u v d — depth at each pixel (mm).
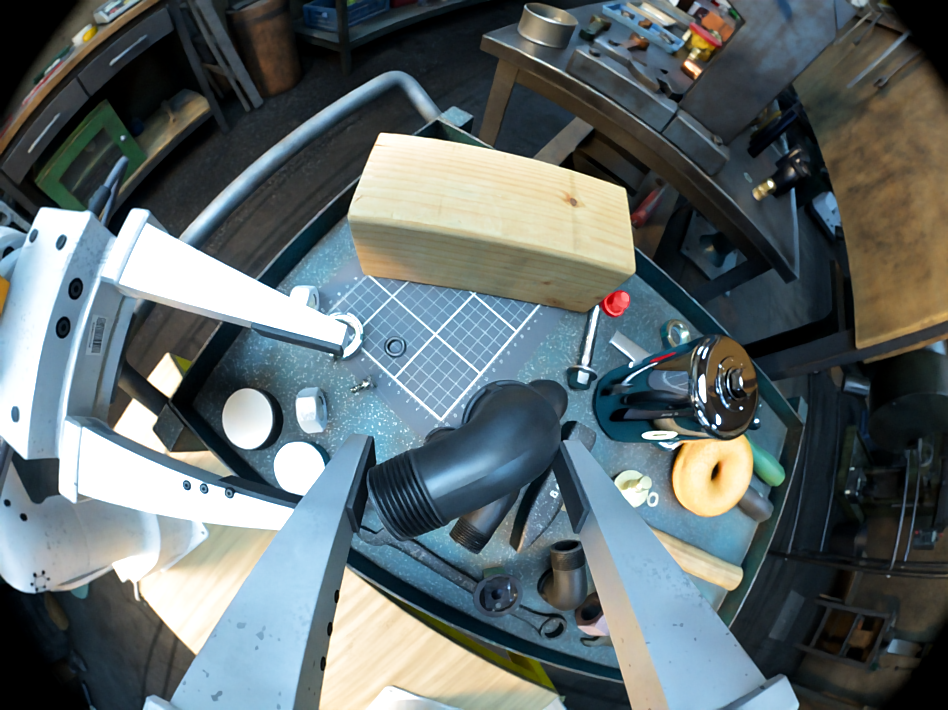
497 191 218
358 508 87
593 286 252
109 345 85
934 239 125
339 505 79
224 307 89
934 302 126
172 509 71
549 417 106
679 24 613
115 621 537
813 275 1819
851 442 1434
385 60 1432
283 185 1143
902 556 814
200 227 202
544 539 257
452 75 1475
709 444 258
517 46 373
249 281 93
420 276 268
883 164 217
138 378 186
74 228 53
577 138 1179
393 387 261
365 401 256
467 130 324
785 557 981
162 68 747
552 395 241
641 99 347
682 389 179
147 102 814
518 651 203
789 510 1279
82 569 107
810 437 1425
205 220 203
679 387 182
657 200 1109
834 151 358
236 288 91
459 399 269
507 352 285
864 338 227
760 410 320
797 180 369
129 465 67
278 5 789
